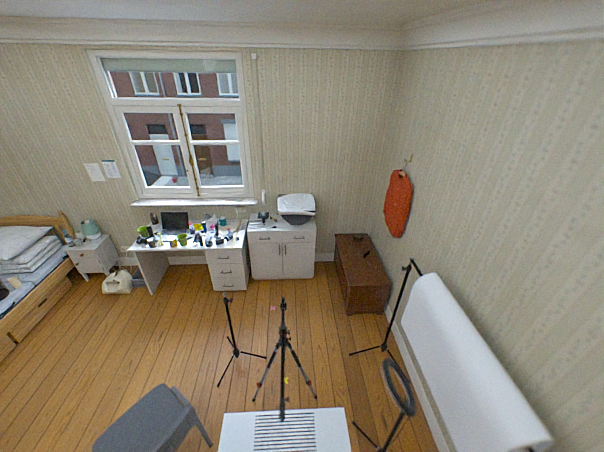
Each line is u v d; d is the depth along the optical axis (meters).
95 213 3.177
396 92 2.617
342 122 2.747
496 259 1.407
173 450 1.501
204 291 3.245
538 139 1.164
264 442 1.976
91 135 2.691
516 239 1.283
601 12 0.891
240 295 3.199
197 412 2.144
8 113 2.544
